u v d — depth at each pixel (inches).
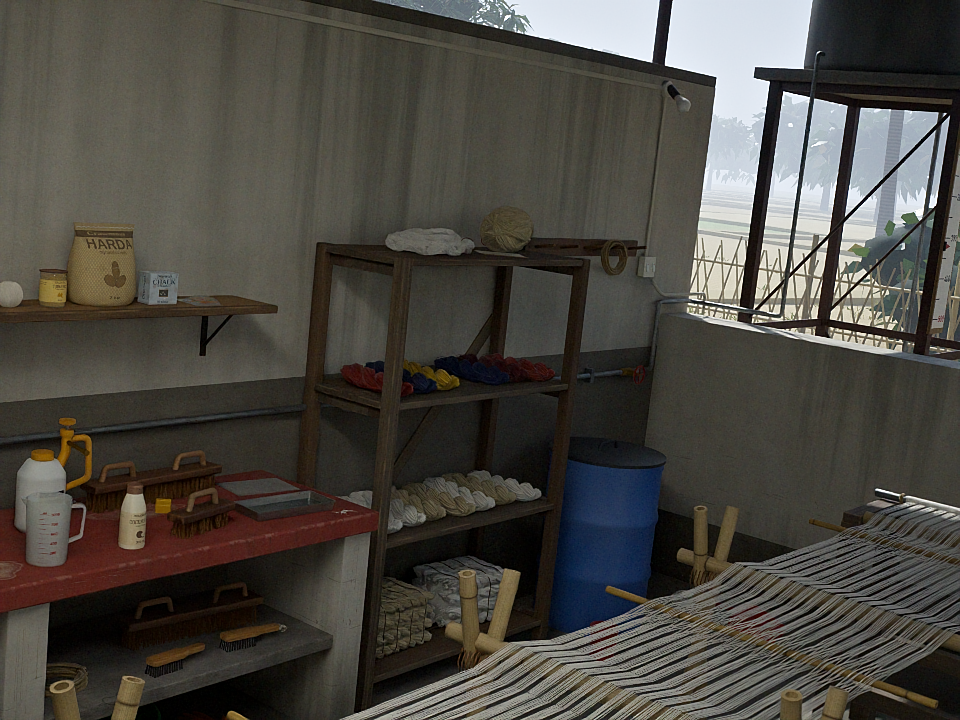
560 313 211.43
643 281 228.77
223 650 145.74
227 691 164.68
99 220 142.40
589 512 198.91
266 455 167.56
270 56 156.45
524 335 205.07
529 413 209.82
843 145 256.37
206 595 162.22
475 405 198.76
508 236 183.02
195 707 159.21
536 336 207.55
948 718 156.98
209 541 136.02
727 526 135.78
